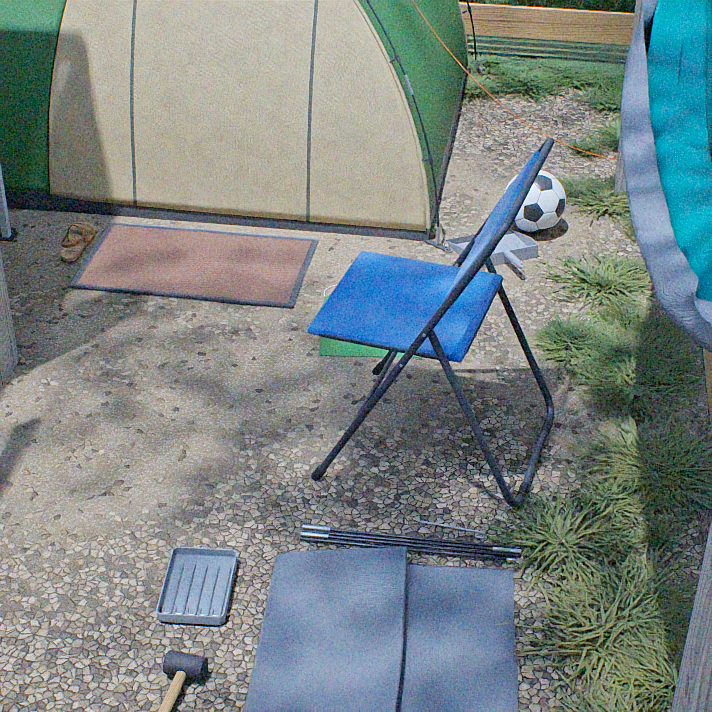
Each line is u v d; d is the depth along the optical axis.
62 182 4.656
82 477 3.483
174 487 3.453
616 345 3.985
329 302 3.392
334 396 3.792
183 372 3.888
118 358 3.948
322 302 4.215
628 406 3.753
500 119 5.414
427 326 3.103
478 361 3.947
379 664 2.893
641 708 2.844
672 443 3.585
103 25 4.450
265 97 4.422
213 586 3.136
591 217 4.706
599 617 3.058
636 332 4.037
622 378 3.847
